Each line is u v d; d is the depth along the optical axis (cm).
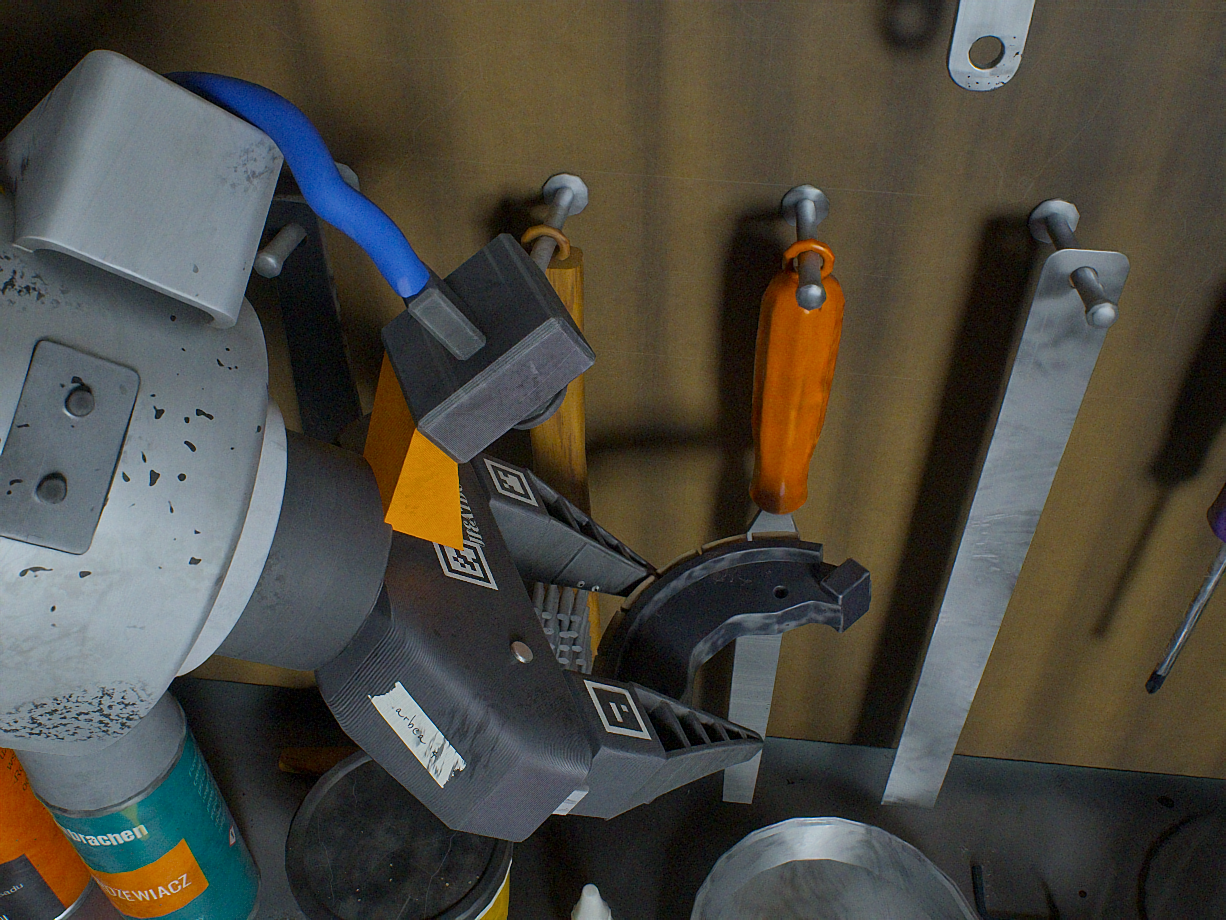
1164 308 38.2
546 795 22.4
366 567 22.2
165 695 43.8
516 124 36.7
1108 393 41.0
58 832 51.3
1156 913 53.0
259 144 18.7
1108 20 32.0
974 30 28.2
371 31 35.1
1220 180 34.8
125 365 17.0
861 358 41.3
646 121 36.0
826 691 55.4
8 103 38.5
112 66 17.0
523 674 23.0
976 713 55.1
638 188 37.7
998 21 28.0
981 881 54.0
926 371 41.3
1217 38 31.9
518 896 54.1
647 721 25.6
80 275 17.2
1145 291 37.9
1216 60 32.4
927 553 47.9
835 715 56.7
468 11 34.3
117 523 16.6
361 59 35.8
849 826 54.1
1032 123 34.4
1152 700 52.7
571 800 23.3
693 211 38.0
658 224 38.6
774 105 35.1
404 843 48.2
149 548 16.9
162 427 17.1
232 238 18.3
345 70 36.1
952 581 42.5
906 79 34.0
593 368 43.3
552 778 22.1
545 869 55.2
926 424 43.1
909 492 45.6
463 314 20.2
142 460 16.8
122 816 42.9
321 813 49.4
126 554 16.7
